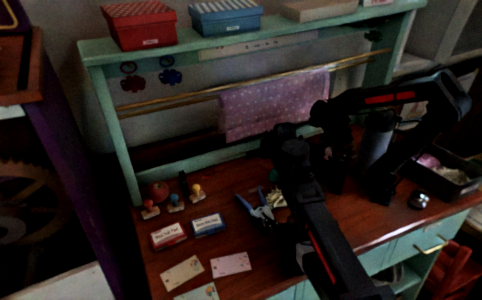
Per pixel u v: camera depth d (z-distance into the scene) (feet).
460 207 3.271
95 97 3.173
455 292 5.251
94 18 2.823
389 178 3.042
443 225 3.436
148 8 2.452
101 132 3.389
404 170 3.598
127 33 2.322
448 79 2.569
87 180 2.454
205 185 3.578
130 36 2.341
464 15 4.329
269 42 3.286
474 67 5.464
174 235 2.944
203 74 3.524
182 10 3.085
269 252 2.834
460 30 4.407
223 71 3.610
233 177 3.678
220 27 2.648
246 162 3.907
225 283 2.608
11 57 1.893
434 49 4.746
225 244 2.914
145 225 3.130
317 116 3.302
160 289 2.587
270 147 2.589
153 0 2.690
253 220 3.137
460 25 4.387
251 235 2.989
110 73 2.788
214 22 2.592
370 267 3.252
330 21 2.991
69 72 2.963
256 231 3.026
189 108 3.676
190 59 3.020
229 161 3.932
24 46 2.058
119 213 3.968
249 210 3.167
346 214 3.181
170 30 2.450
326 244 1.870
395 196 3.376
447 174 3.353
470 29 4.521
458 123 6.292
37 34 2.272
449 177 3.315
